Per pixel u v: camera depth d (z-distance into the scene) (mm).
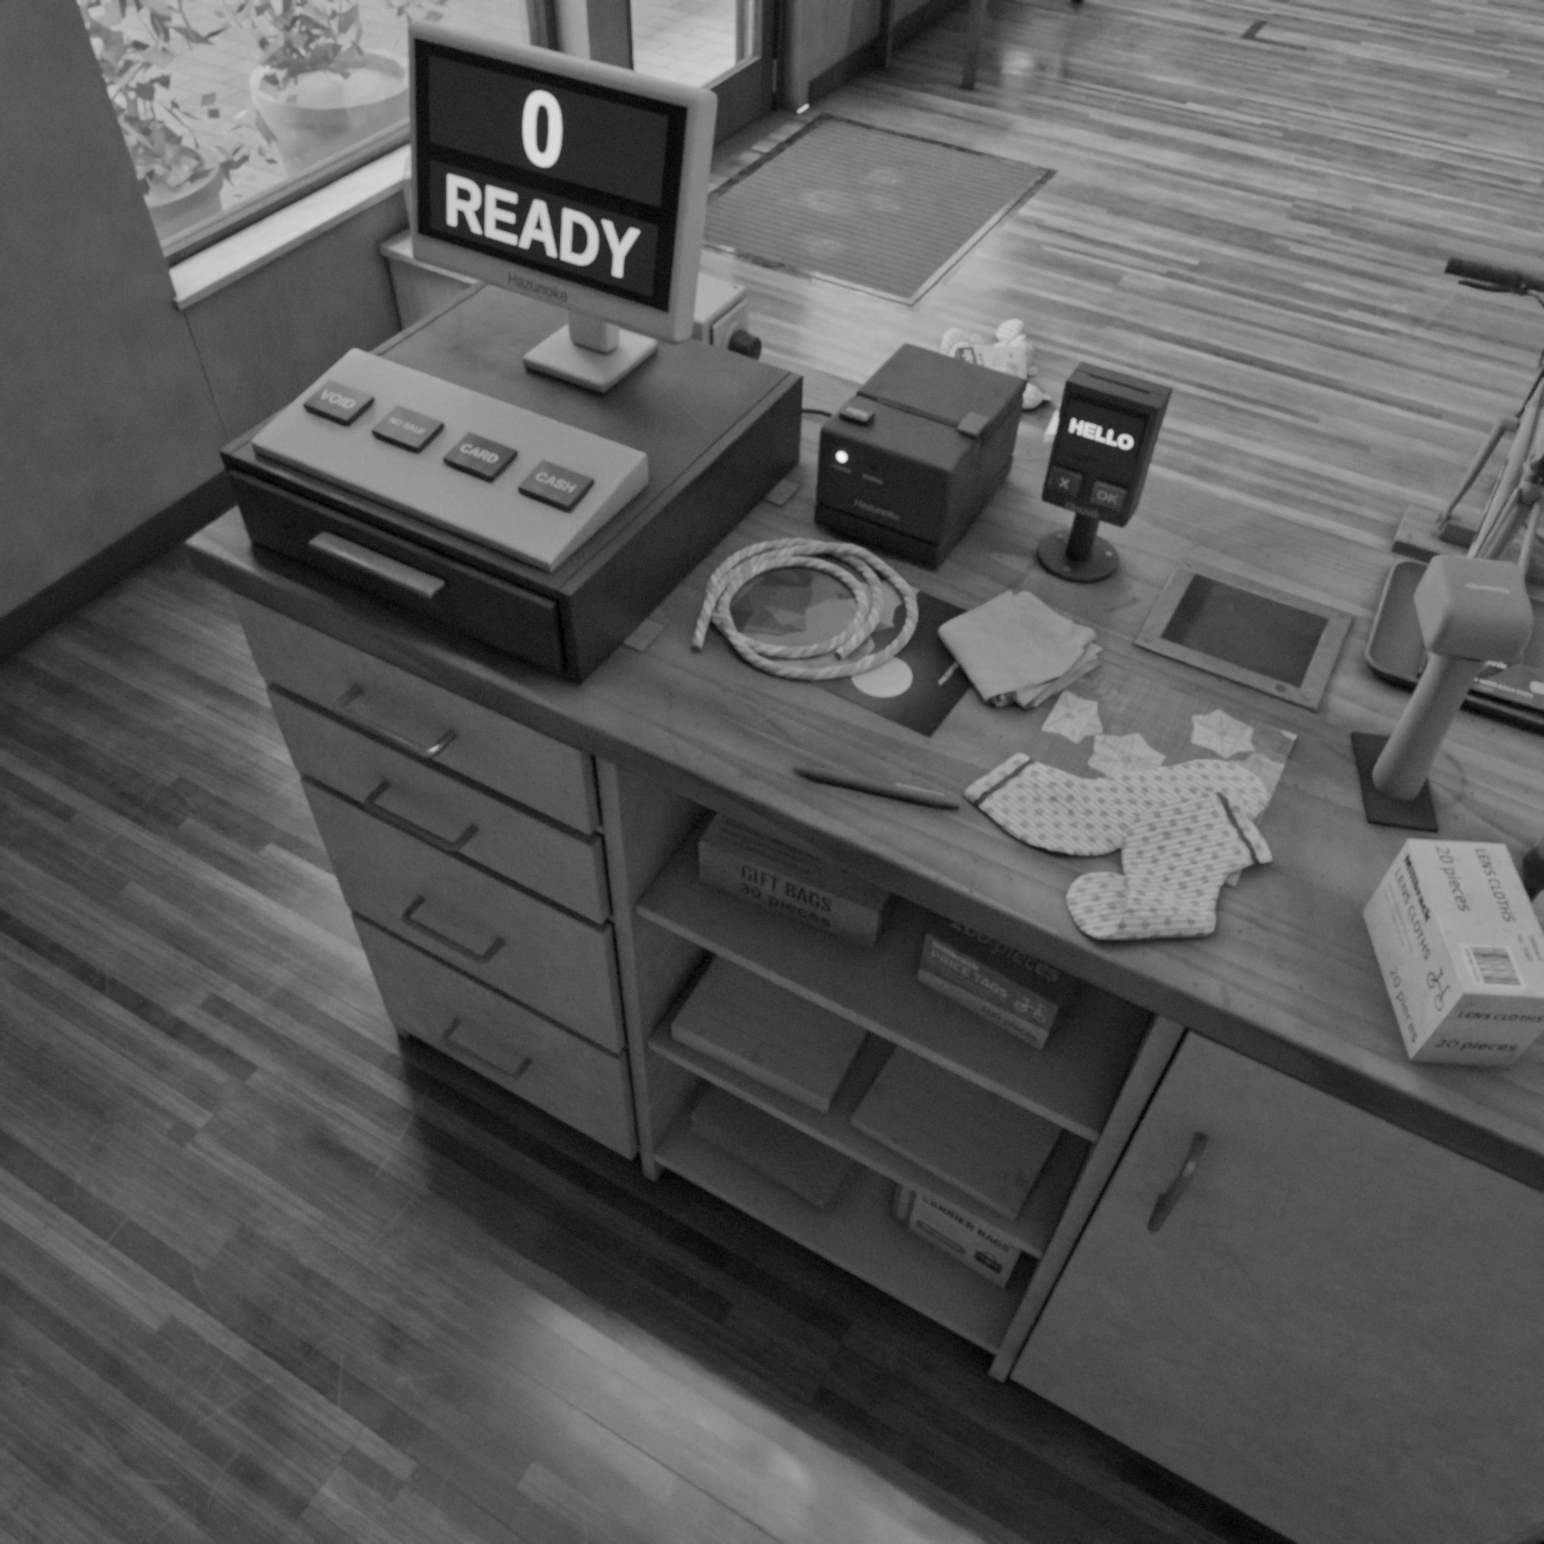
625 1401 1619
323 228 2765
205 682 2471
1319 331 3480
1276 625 1202
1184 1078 1000
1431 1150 909
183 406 2646
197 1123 1859
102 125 2263
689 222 1080
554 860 1296
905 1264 1654
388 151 2996
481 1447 1580
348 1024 1974
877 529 1250
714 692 1130
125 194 2352
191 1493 1539
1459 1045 877
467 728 1212
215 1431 1585
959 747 1091
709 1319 1689
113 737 2368
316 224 2749
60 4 2121
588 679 1137
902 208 3921
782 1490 1556
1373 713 1131
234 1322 1673
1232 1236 1113
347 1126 1861
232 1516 1524
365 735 1334
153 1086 1897
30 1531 1509
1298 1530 1437
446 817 1357
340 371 1219
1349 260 3765
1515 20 5223
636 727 1099
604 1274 1726
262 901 2126
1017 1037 1233
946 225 3850
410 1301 1696
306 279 2801
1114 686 1144
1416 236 3880
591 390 1262
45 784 2288
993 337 3419
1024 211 3935
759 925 1315
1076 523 1229
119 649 2528
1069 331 3449
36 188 2204
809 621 1195
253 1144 1839
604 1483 1556
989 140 4291
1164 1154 1083
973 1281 1641
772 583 1231
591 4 3269
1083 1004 1260
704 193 1079
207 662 2509
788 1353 1663
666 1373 1643
